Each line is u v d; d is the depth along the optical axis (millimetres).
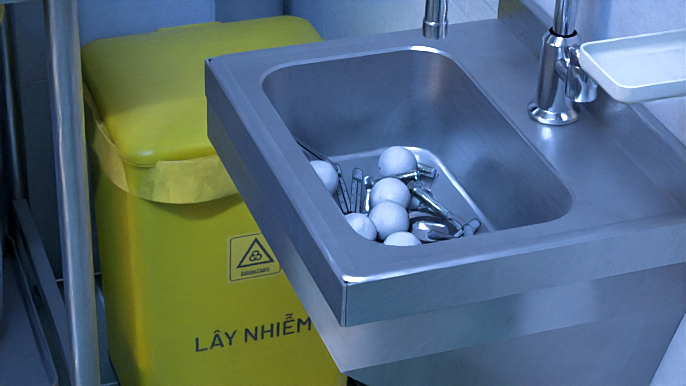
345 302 1387
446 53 1750
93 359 2165
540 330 1490
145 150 2081
